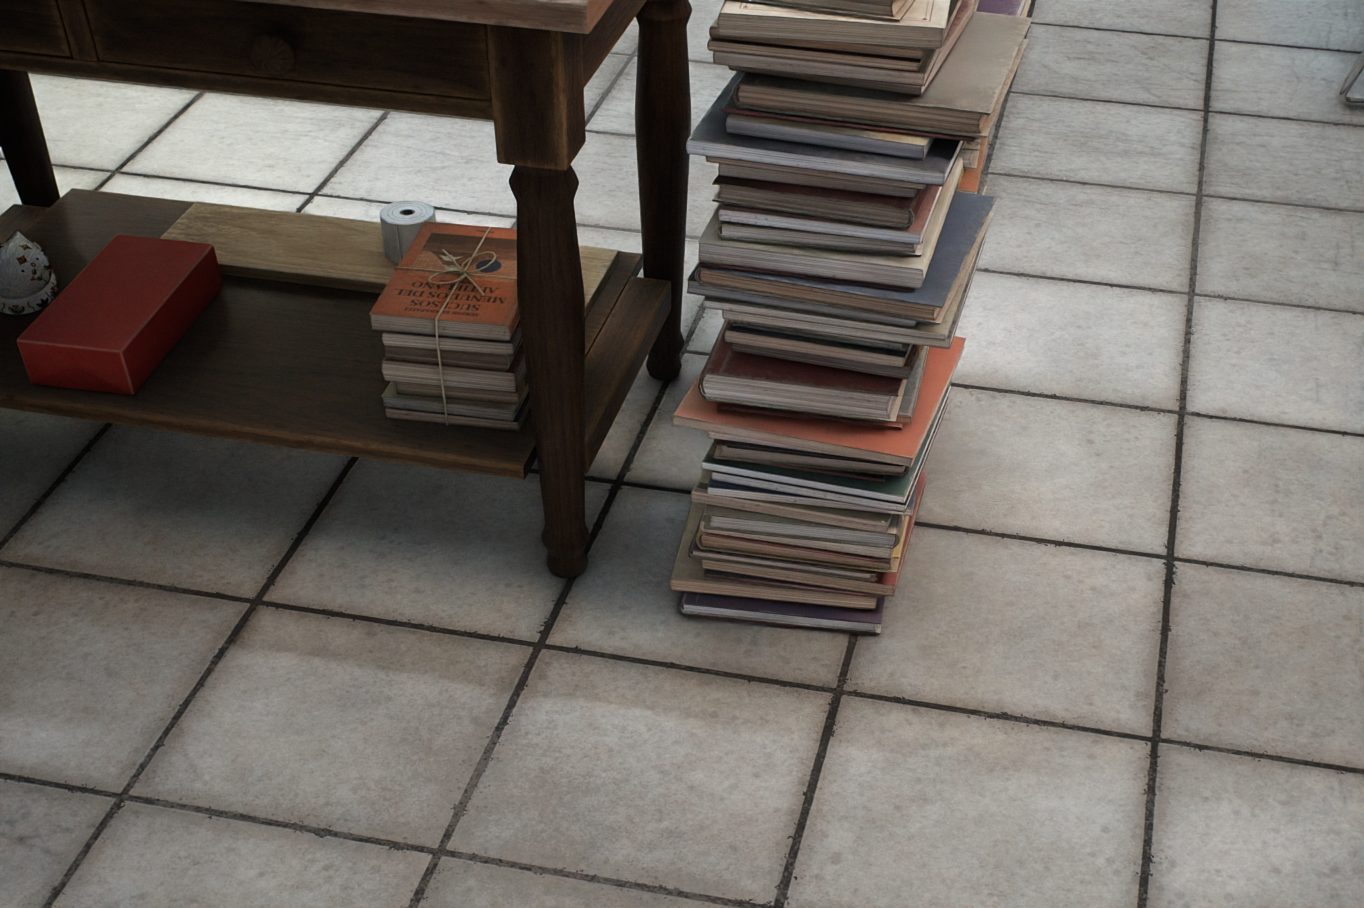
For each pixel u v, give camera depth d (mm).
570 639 1754
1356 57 2838
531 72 1381
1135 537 1885
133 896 1500
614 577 1828
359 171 2515
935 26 1266
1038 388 2102
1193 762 1629
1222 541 1880
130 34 1446
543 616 1780
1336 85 2757
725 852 1542
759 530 1664
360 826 1563
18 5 1449
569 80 1399
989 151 2576
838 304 1448
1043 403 2078
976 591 1815
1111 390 2099
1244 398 2088
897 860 1536
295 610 1785
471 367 1711
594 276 1959
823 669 1723
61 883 1511
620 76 2765
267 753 1631
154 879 1515
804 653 1740
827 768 1621
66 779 1604
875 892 1509
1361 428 2042
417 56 1402
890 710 1680
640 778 1610
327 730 1654
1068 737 1653
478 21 1324
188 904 1494
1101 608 1795
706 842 1551
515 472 1718
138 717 1666
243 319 1913
